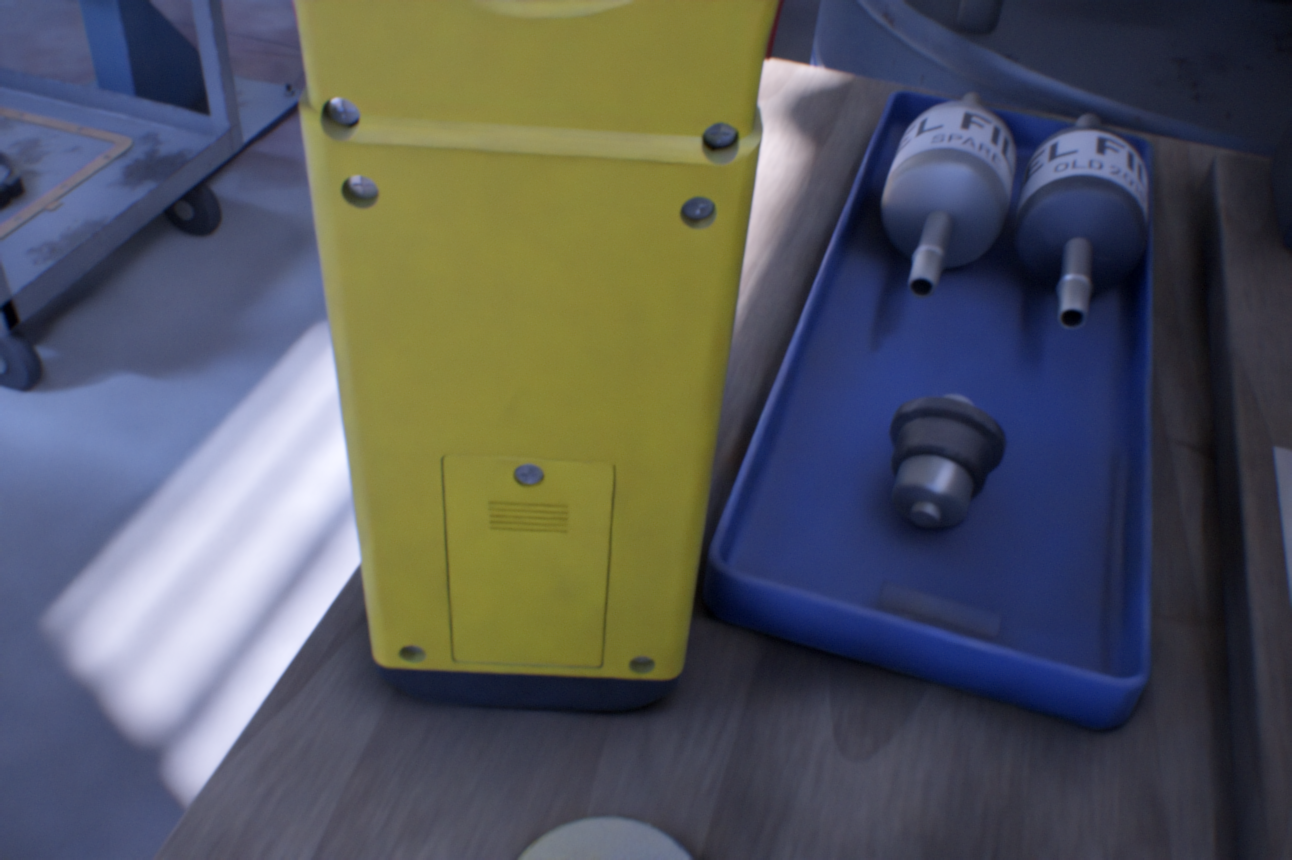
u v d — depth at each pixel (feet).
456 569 0.857
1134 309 1.428
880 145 1.686
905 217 1.440
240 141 6.500
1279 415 1.232
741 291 1.439
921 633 0.980
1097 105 2.065
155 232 6.756
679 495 0.810
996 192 1.400
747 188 0.668
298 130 7.743
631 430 0.774
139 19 7.079
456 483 0.804
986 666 0.980
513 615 0.887
